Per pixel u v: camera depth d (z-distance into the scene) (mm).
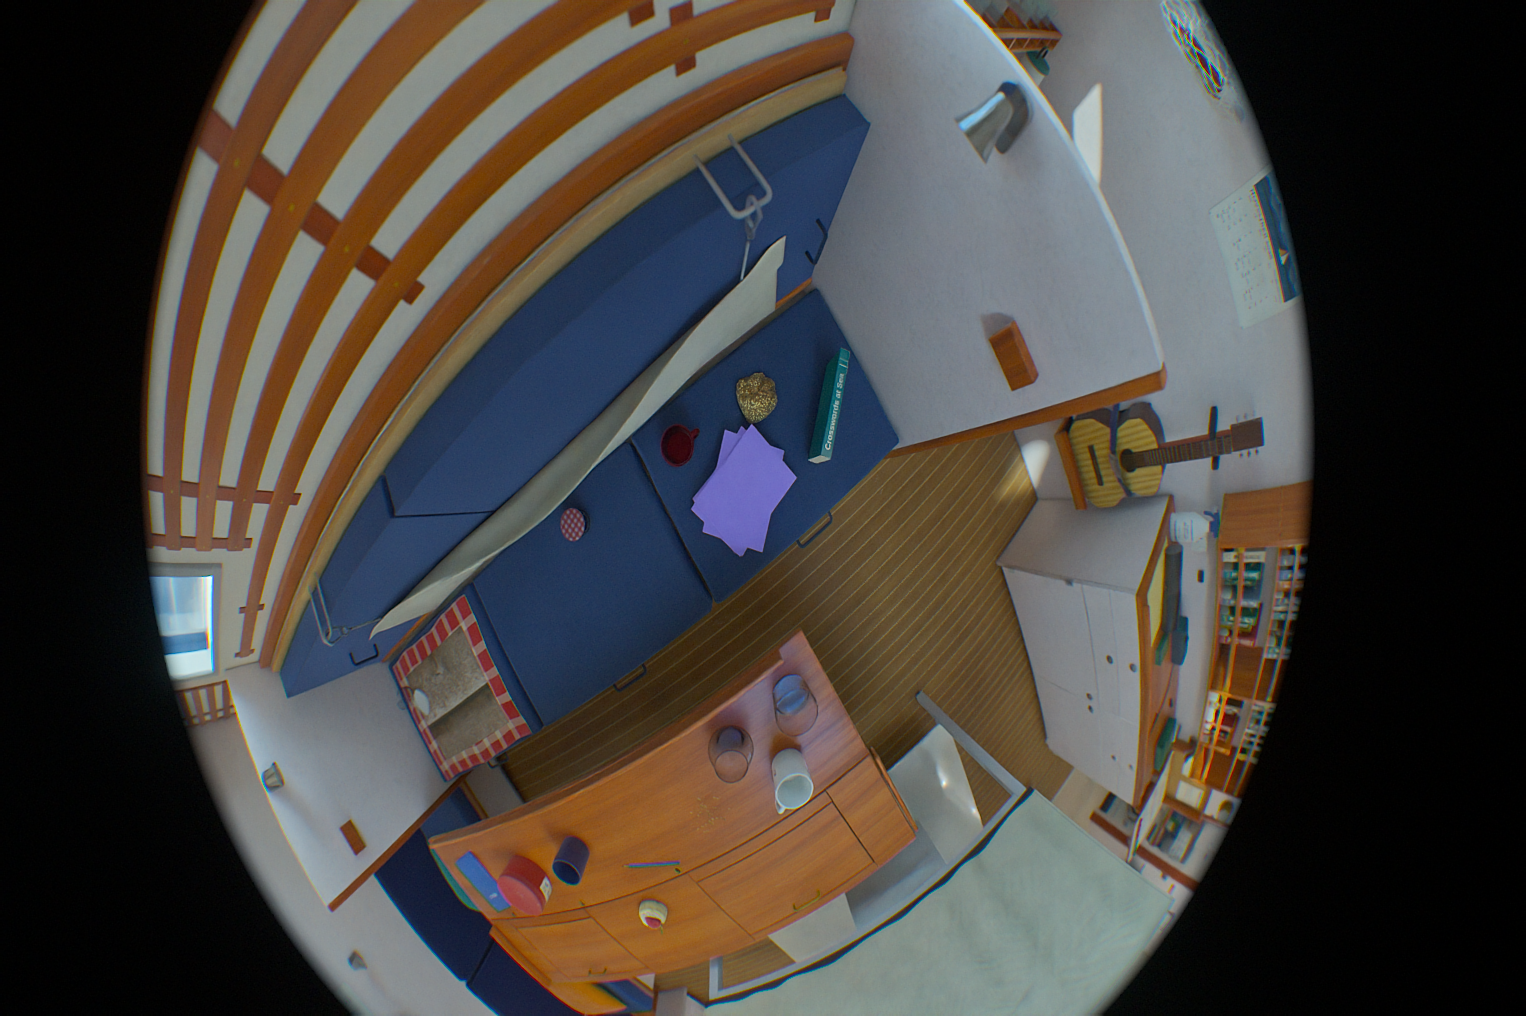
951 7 273
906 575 1477
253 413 179
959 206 480
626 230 493
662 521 1029
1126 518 836
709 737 717
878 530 1493
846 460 1048
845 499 1502
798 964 598
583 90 328
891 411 1049
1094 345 336
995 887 446
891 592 1470
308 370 256
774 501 981
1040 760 1370
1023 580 1274
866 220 731
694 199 499
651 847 683
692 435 980
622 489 1032
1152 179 383
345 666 649
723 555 1021
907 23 351
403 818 627
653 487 1115
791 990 499
